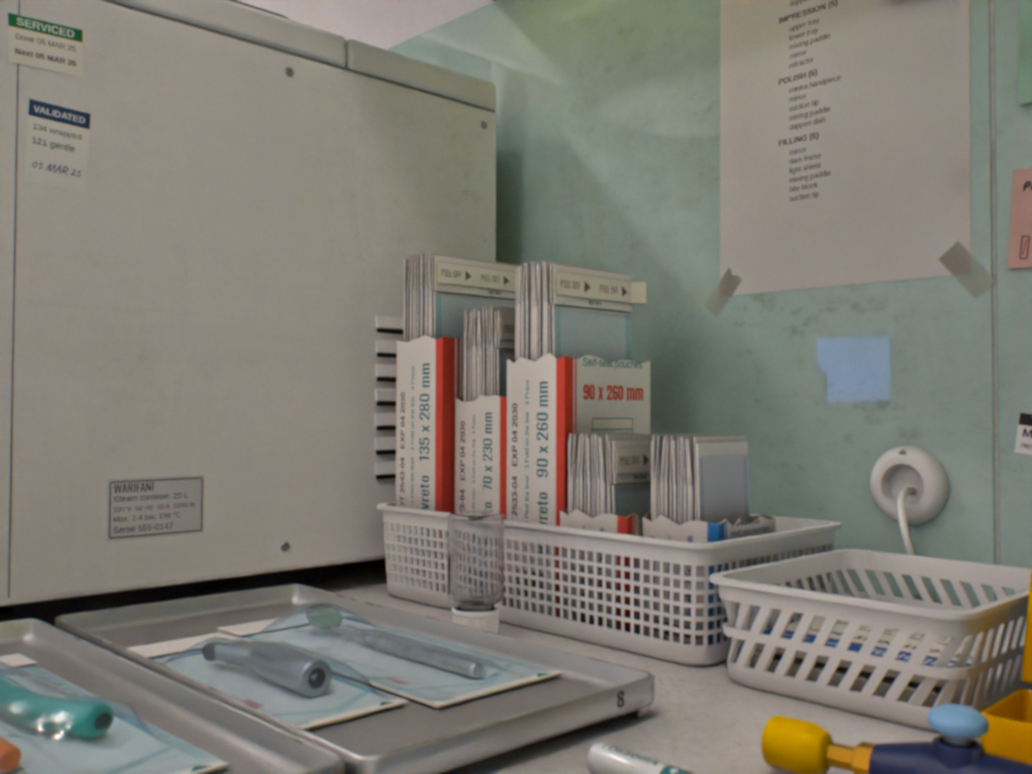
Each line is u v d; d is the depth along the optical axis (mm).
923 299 717
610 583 671
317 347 841
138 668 523
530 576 705
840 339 764
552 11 1001
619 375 757
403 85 909
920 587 651
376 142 887
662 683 572
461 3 1115
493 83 1064
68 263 700
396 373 894
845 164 761
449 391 807
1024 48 669
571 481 703
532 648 576
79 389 704
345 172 864
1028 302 665
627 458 685
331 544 847
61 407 695
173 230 754
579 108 971
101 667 558
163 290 748
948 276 704
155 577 740
